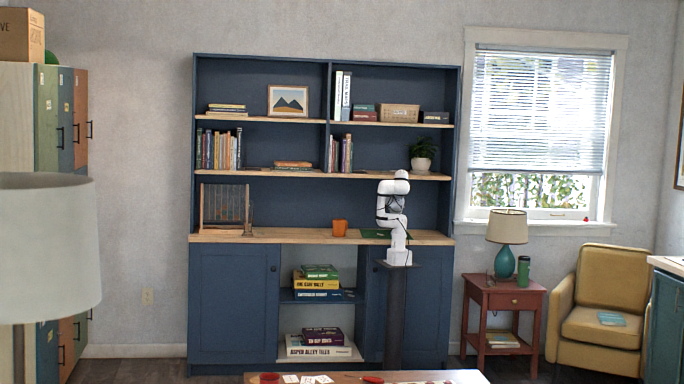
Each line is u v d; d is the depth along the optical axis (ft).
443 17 15.913
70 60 14.970
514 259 15.897
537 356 15.583
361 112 15.147
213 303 14.752
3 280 4.503
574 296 16.014
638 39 16.587
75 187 4.749
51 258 4.628
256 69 15.431
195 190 15.476
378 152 16.017
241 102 15.475
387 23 15.762
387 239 15.087
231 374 15.165
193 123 14.555
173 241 15.725
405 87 15.917
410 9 15.792
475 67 16.507
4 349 11.588
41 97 11.373
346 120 14.933
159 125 15.377
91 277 4.927
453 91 15.423
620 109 16.682
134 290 15.743
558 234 16.871
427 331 15.457
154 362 15.676
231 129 15.518
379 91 15.849
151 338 15.926
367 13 15.677
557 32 16.208
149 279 15.757
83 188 4.826
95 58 15.032
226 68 15.344
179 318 15.954
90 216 4.918
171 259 15.768
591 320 15.013
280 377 11.138
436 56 16.000
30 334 11.614
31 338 11.624
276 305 14.910
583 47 16.369
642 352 14.376
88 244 4.888
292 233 15.297
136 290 15.749
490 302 15.259
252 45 15.431
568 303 15.702
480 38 16.020
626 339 14.384
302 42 15.566
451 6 15.906
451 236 16.571
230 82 15.392
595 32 16.427
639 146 16.920
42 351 11.805
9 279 4.513
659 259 13.584
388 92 15.879
